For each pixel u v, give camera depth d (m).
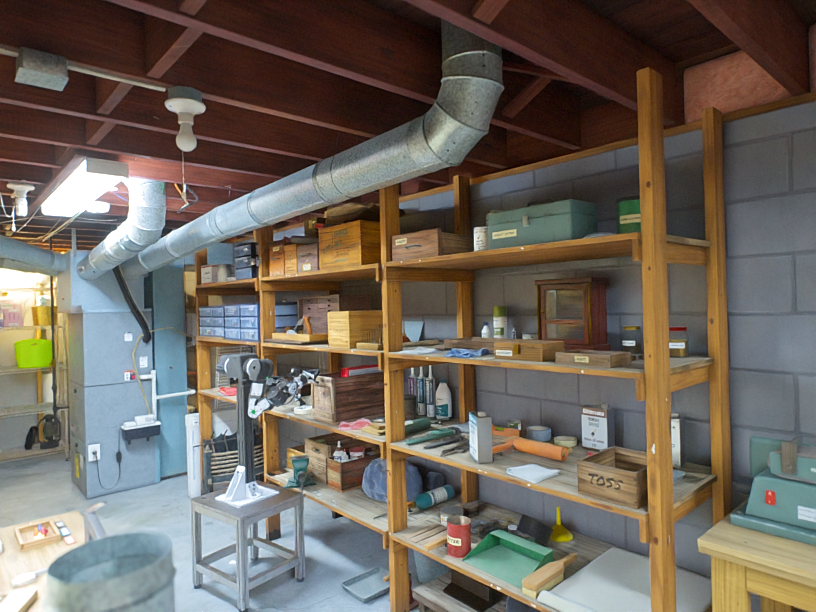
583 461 1.737
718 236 1.895
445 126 1.595
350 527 3.582
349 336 2.708
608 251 1.969
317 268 2.913
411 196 3.263
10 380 5.572
